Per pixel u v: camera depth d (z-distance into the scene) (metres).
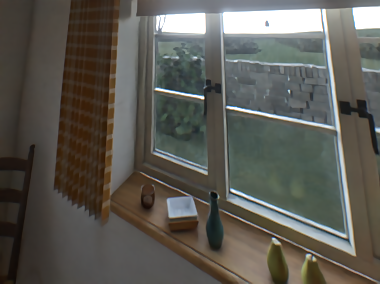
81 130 0.858
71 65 0.950
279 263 0.577
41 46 1.312
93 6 0.924
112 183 0.894
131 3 1.108
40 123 1.195
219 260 0.631
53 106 1.155
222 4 0.861
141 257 0.752
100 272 0.833
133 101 1.065
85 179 0.816
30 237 1.089
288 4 0.730
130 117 1.035
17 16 1.350
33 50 1.355
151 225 0.743
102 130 0.791
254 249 0.664
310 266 0.548
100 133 0.784
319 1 0.690
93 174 0.778
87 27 0.930
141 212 0.796
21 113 1.314
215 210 0.689
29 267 1.058
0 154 1.218
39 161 1.147
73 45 0.967
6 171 1.239
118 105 0.962
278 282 0.570
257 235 0.711
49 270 0.982
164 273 0.701
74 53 0.934
